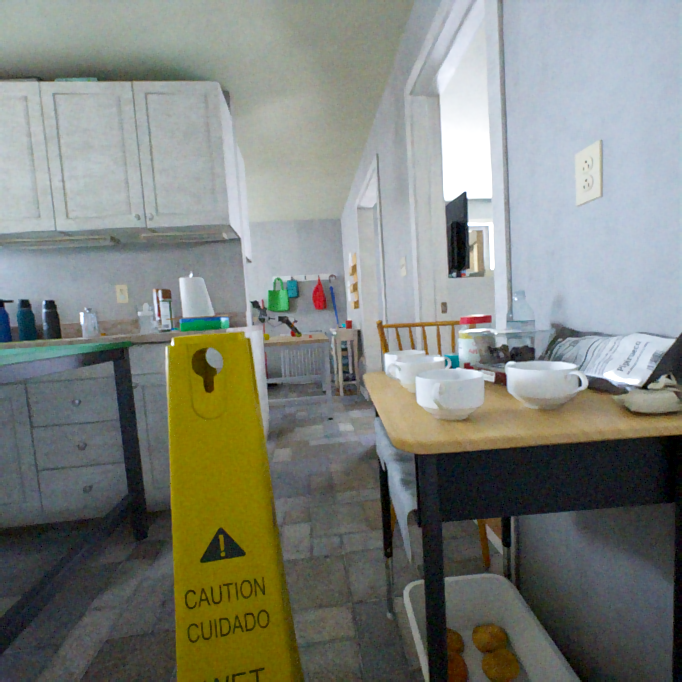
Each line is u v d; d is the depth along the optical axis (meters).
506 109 1.031
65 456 1.681
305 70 2.116
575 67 0.770
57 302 2.228
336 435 2.858
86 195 1.887
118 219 1.912
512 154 1.019
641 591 0.701
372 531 1.551
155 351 1.694
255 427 0.499
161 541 1.574
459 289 2.013
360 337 4.231
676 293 0.595
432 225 1.879
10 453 1.654
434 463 0.473
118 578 1.352
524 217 0.987
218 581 0.486
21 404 1.644
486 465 0.504
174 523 0.478
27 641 1.091
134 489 1.573
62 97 1.844
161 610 1.185
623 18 0.650
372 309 3.825
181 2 1.614
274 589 0.502
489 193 4.610
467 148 3.282
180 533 0.478
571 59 0.779
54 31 1.719
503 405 0.609
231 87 2.225
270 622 0.499
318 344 3.252
